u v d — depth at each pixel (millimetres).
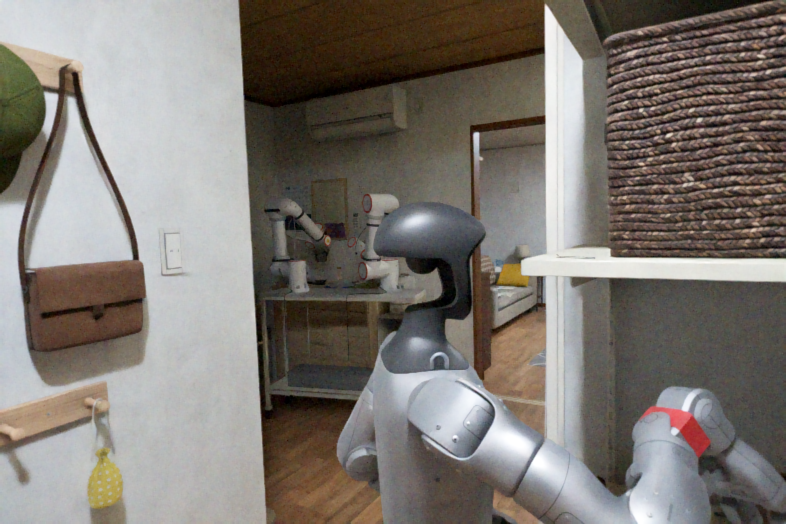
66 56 1110
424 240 572
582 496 424
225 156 1499
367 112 3684
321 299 3179
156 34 1298
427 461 543
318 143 4236
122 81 1221
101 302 1095
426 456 542
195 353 1418
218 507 1498
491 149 7587
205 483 1456
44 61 1057
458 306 601
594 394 976
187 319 1393
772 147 502
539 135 6549
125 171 1232
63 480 1120
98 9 1169
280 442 2993
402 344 605
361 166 4035
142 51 1265
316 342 3865
